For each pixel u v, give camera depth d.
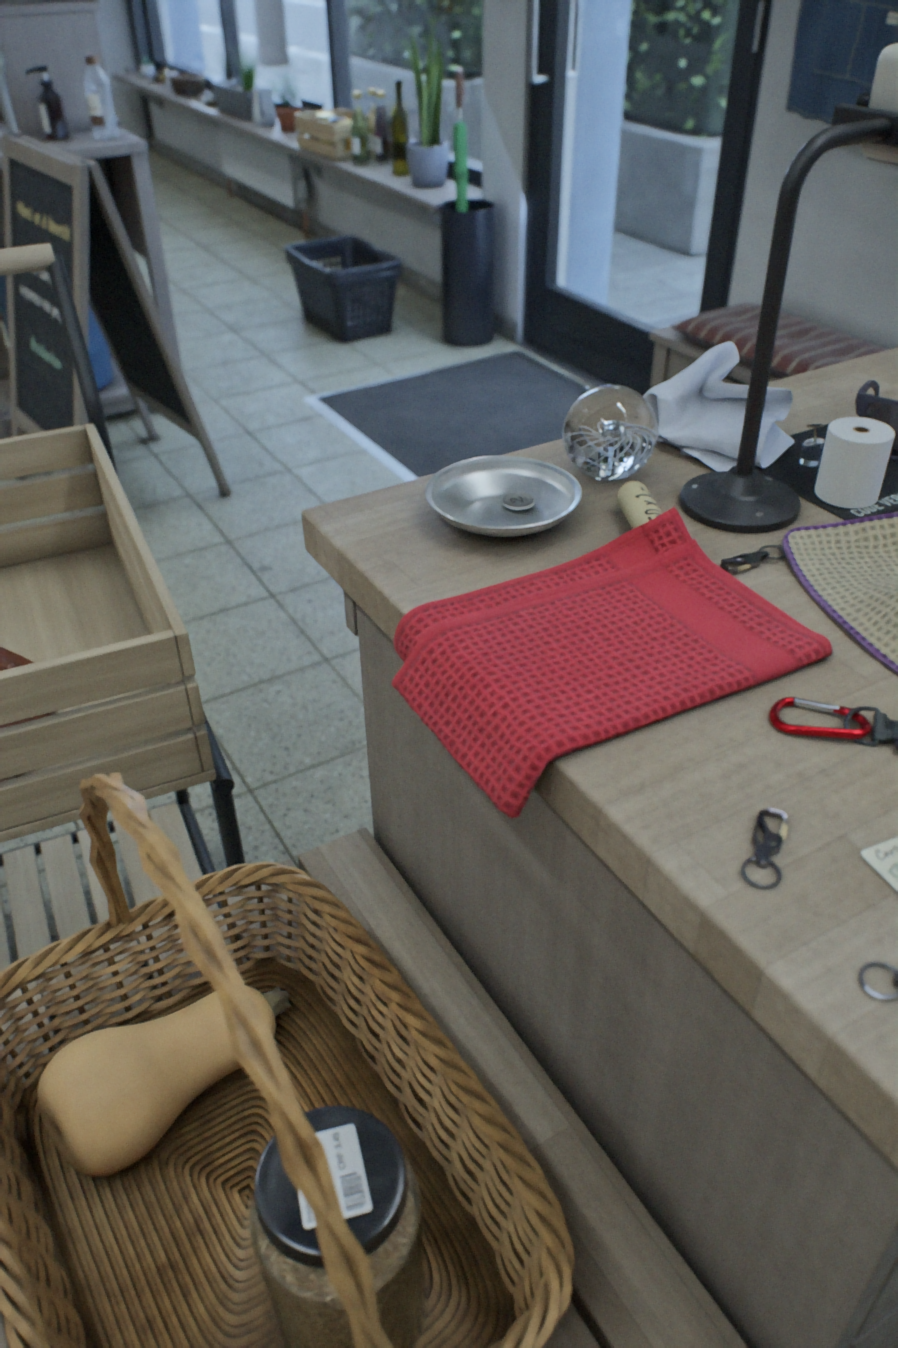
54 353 2.583
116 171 3.131
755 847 0.551
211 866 1.655
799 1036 0.483
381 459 3.037
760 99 2.548
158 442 3.155
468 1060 0.811
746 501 0.828
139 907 0.810
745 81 2.594
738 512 0.821
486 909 0.820
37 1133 0.761
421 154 3.741
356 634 0.885
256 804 1.901
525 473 0.876
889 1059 0.452
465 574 0.775
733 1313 0.667
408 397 3.392
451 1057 0.702
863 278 2.456
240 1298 0.670
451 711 0.665
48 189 2.421
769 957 0.495
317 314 3.906
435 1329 0.654
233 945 0.863
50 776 0.988
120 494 1.185
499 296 3.810
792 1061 0.521
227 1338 0.651
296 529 2.715
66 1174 0.738
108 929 0.798
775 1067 0.536
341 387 3.484
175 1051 0.740
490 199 3.666
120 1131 0.696
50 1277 0.656
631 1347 0.650
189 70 5.967
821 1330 0.579
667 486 0.883
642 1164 0.716
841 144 0.704
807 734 0.619
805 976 0.486
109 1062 0.710
